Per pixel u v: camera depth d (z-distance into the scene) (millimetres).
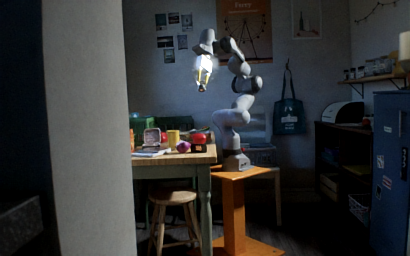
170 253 2051
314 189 2909
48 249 319
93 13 441
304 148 2894
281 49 2825
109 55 507
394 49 2079
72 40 370
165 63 2874
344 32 2790
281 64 2836
